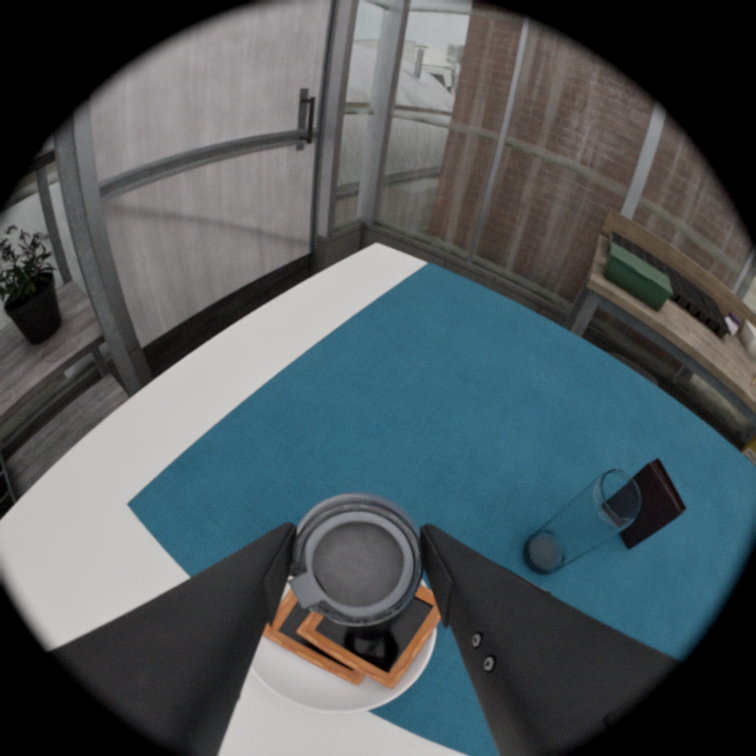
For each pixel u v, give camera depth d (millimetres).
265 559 98
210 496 437
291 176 1340
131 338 1031
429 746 252
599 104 1420
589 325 1439
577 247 2209
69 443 772
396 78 1211
